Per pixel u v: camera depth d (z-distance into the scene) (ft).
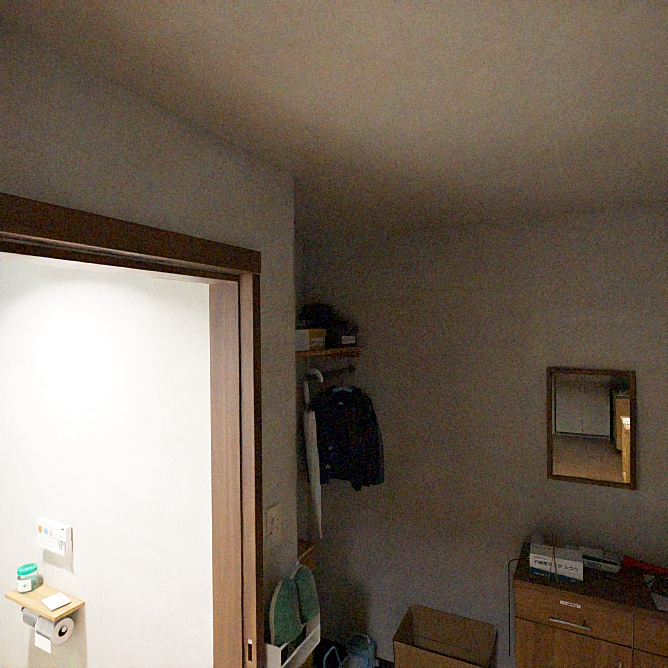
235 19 2.517
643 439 6.406
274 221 4.731
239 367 4.221
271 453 4.665
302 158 4.583
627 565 6.303
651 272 6.343
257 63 2.936
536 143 4.263
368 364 8.348
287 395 4.921
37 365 6.780
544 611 5.934
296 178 5.191
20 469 7.017
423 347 7.865
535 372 7.045
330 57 2.878
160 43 2.721
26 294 6.894
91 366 6.194
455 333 7.609
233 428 4.252
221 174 4.044
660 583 5.795
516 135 4.080
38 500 6.804
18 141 2.595
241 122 3.772
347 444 8.304
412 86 3.234
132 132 3.250
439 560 7.774
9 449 7.154
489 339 7.357
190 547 5.377
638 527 6.444
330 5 2.415
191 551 5.370
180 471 5.439
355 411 7.950
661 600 5.492
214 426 4.360
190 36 2.659
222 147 4.057
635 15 2.516
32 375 6.843
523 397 7.129
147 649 5.737
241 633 4.234
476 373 7.457
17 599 6.362
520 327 7.139
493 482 7.351
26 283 6.891
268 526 4.574
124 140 3.193
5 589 7.249
